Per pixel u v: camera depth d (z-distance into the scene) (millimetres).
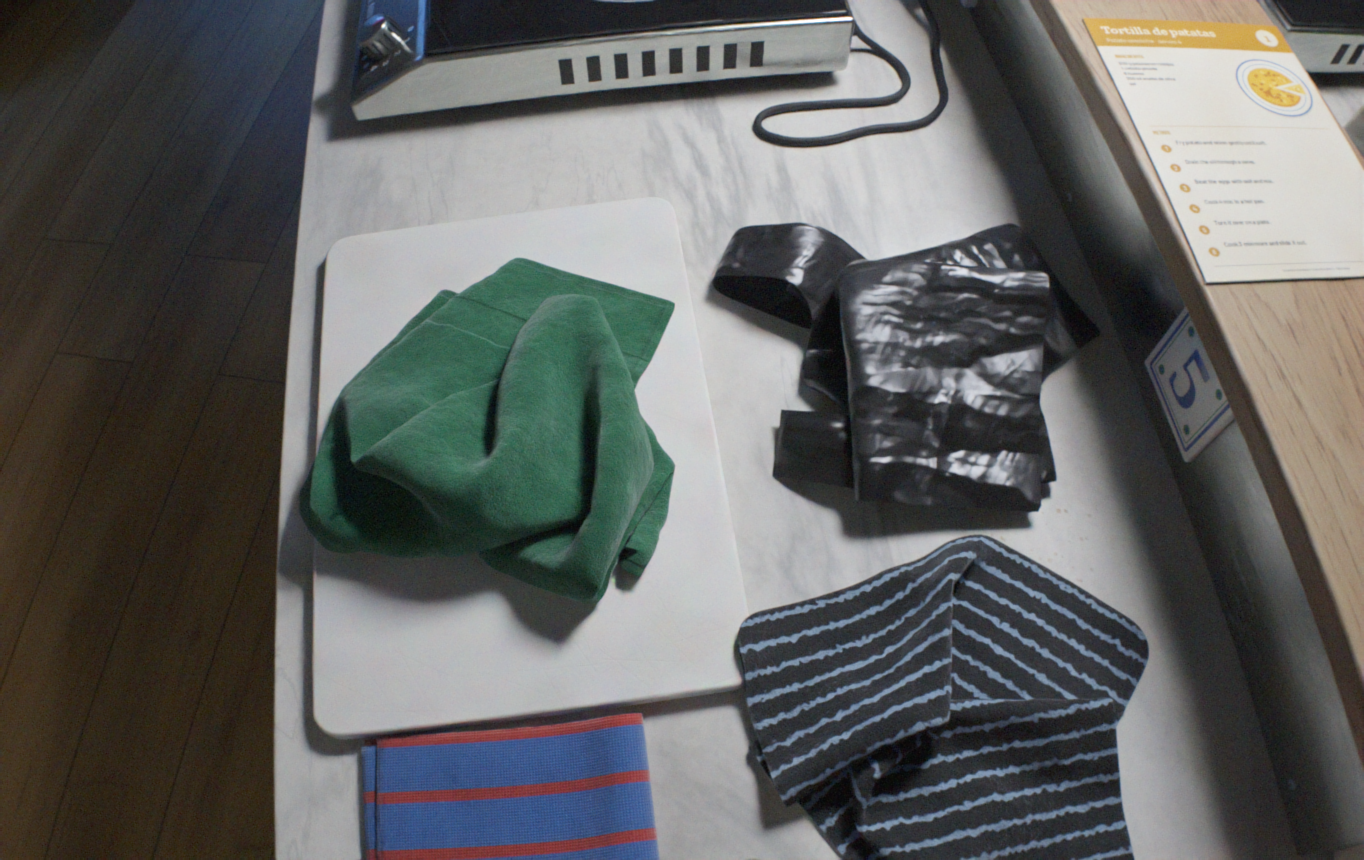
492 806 476
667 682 500
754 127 695
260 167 1892
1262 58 552
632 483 511
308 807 480
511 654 508
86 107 2005
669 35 663
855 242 649
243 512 1534
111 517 1529
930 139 695
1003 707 479
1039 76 662
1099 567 540
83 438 1600
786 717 495
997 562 539
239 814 1309
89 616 1447
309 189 678
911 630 508
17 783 1315
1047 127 665
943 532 551
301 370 605
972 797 467
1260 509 479
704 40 670
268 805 1317
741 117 705
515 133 700
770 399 593
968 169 681
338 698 496
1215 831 468
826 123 702
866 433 541
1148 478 566
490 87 682
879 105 712
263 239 1801
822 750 472
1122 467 569
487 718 492
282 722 501
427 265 628
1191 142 514
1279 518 426
